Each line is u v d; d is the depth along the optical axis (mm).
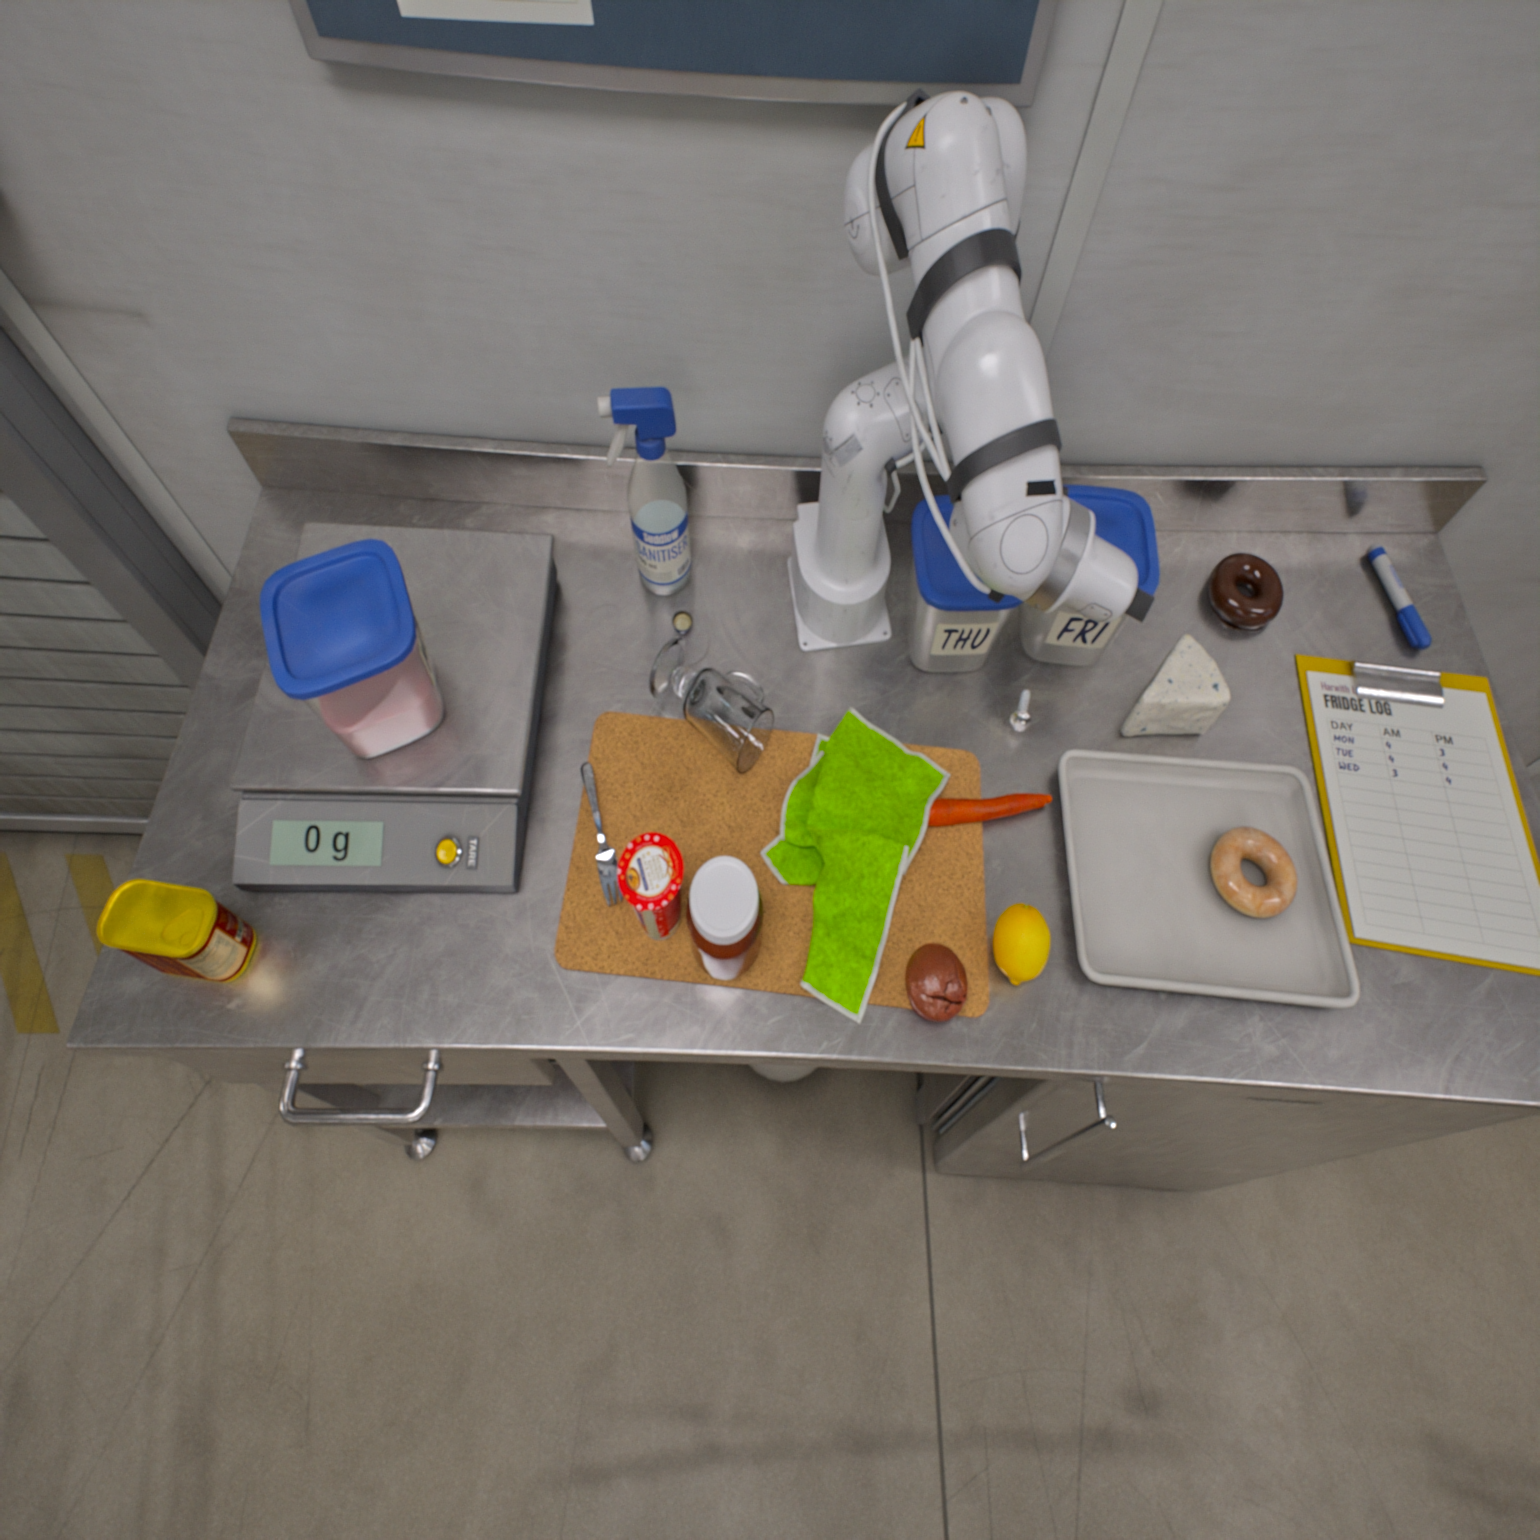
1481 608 1324
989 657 1085
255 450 1112
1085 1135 1005
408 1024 886
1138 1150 1328
